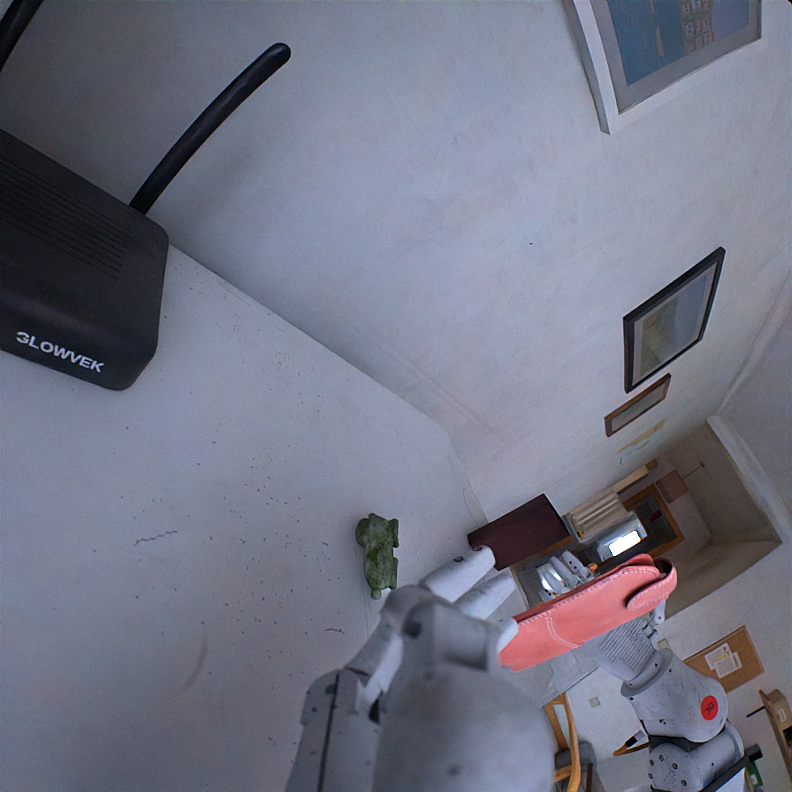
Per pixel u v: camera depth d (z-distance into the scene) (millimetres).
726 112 381
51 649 73
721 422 2374
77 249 127
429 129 365
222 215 376
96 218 146
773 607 1667
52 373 125
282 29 235
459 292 599
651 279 724
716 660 1779
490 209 481
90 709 71
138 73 218
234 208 375
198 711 100
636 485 4906
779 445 1676
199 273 273
